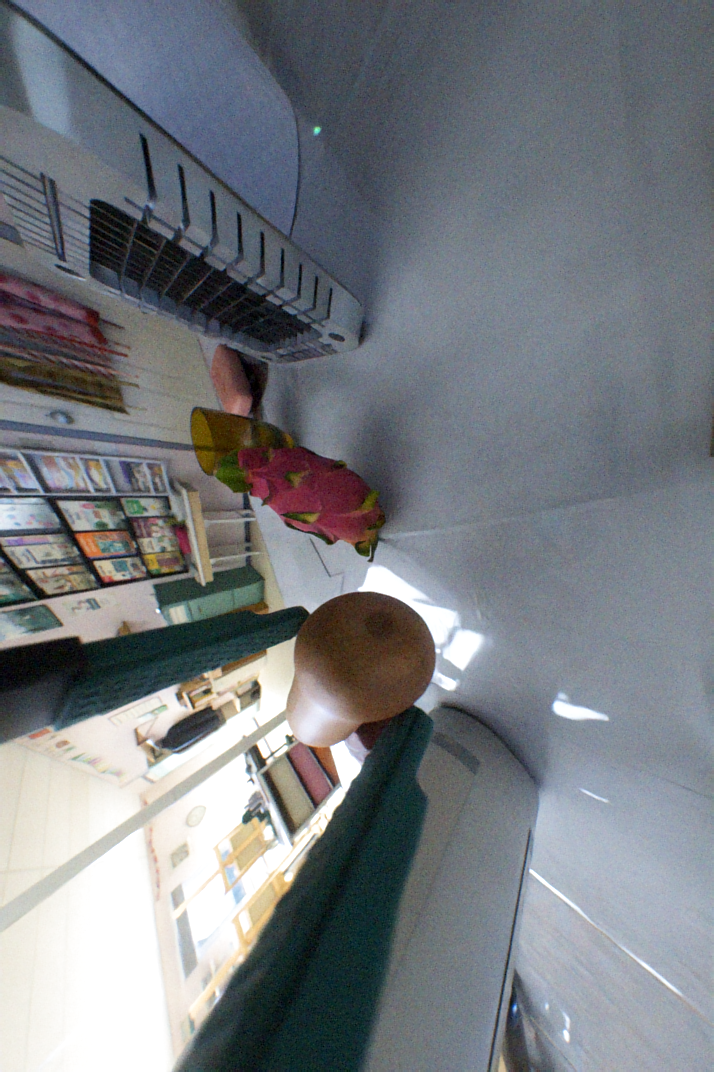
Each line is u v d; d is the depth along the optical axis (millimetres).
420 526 171
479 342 118
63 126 66
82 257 121
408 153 117
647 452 90
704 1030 130
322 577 288
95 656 52
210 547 2381
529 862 127
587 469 103
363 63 120
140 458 1622
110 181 77
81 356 1193
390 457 174
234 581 2514
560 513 114
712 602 89
